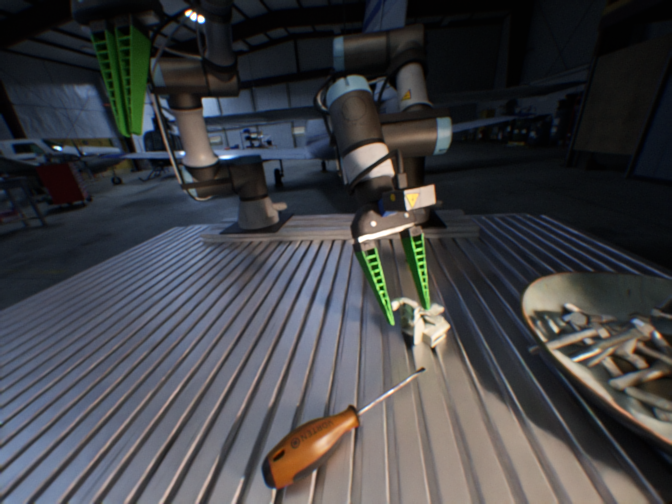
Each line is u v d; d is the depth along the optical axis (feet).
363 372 1.049
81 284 1.959
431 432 0.785
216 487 0.708
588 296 1.182
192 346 1.241
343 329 1.293
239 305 1.505
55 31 37.489
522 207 10.539
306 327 1.275
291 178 25.152
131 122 0.911
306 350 1.136
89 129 51.990
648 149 12.191
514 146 33.629
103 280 1.994
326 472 0.716
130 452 0.816
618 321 1.077
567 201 10.713
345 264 1.858
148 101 65.704
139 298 1.686
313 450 0.690
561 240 1.891
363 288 1.618
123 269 2.155
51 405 1.020
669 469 0.673
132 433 0.867
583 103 15.857
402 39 1.503
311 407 0.893
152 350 1.252
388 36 1.516
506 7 38.713
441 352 1.058
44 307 1.713
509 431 0.768
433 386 0.923
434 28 49.887
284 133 63.449
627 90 13.194
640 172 12.573
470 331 1.150
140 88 0.925
